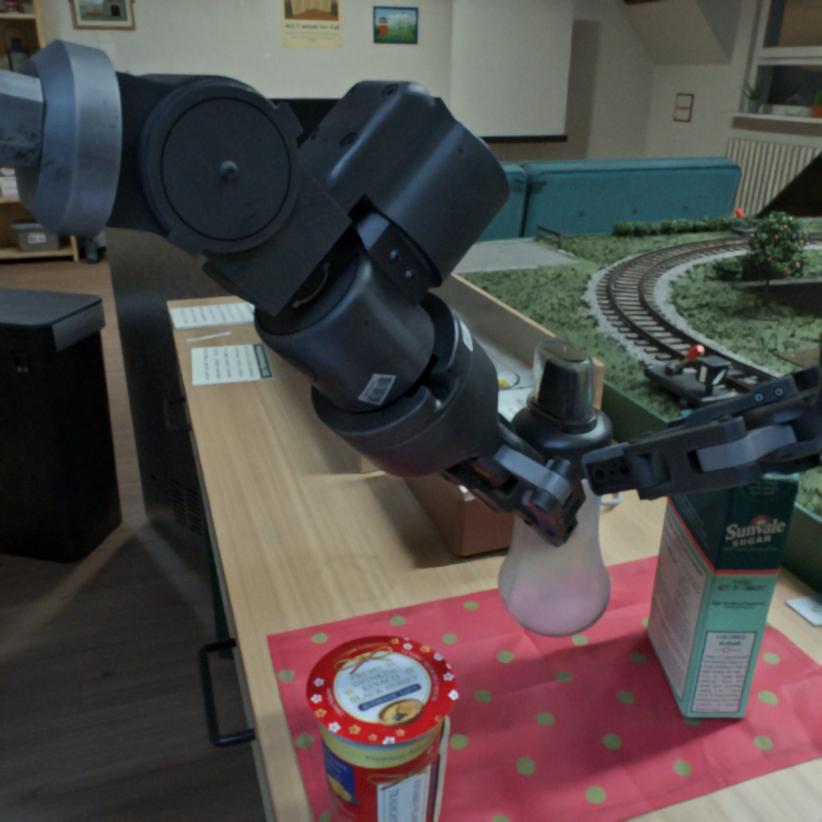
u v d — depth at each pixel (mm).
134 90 225
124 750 1465
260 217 253
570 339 1042
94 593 1902
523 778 451
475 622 579
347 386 308
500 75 5621
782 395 320
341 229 274
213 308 1315
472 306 1141
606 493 379
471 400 331
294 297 299
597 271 1402
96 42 4966
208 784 1397
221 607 1637
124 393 3076
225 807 1354
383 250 293
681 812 433
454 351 318
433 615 586
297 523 705
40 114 212
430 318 335
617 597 609
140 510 2262
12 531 2004
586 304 1184
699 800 440
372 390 311
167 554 2058
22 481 1929
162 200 233
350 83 5561
